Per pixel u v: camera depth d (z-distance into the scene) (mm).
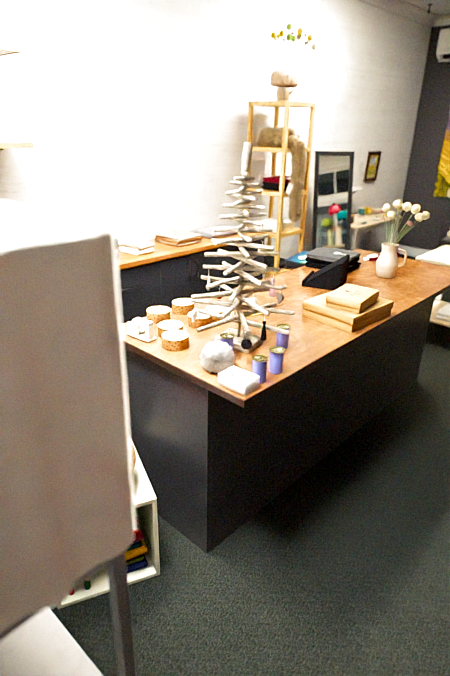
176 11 3449
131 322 2253
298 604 1930
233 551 2163
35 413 814
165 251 3506
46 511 880
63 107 3067
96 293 828
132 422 2272
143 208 3750
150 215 3819
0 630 932
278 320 2311
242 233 1845
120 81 3297
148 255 3392
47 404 844
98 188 3416
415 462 2762
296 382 2280
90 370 872
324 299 2371
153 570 2043
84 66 3087
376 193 6430
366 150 5917
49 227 932
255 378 1714
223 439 1974
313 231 5065
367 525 2319
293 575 2054
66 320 813
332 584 2017
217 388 1718
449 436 3002
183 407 1944
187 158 3920
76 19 2965
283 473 2466
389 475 2655
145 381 2087
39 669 1464
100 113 3260
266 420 2182
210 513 2070
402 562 2126
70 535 979
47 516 885
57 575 942
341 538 2243
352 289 2343
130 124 3450
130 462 1066
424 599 1961
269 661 1723
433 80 6341
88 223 915
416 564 2117
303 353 1982
